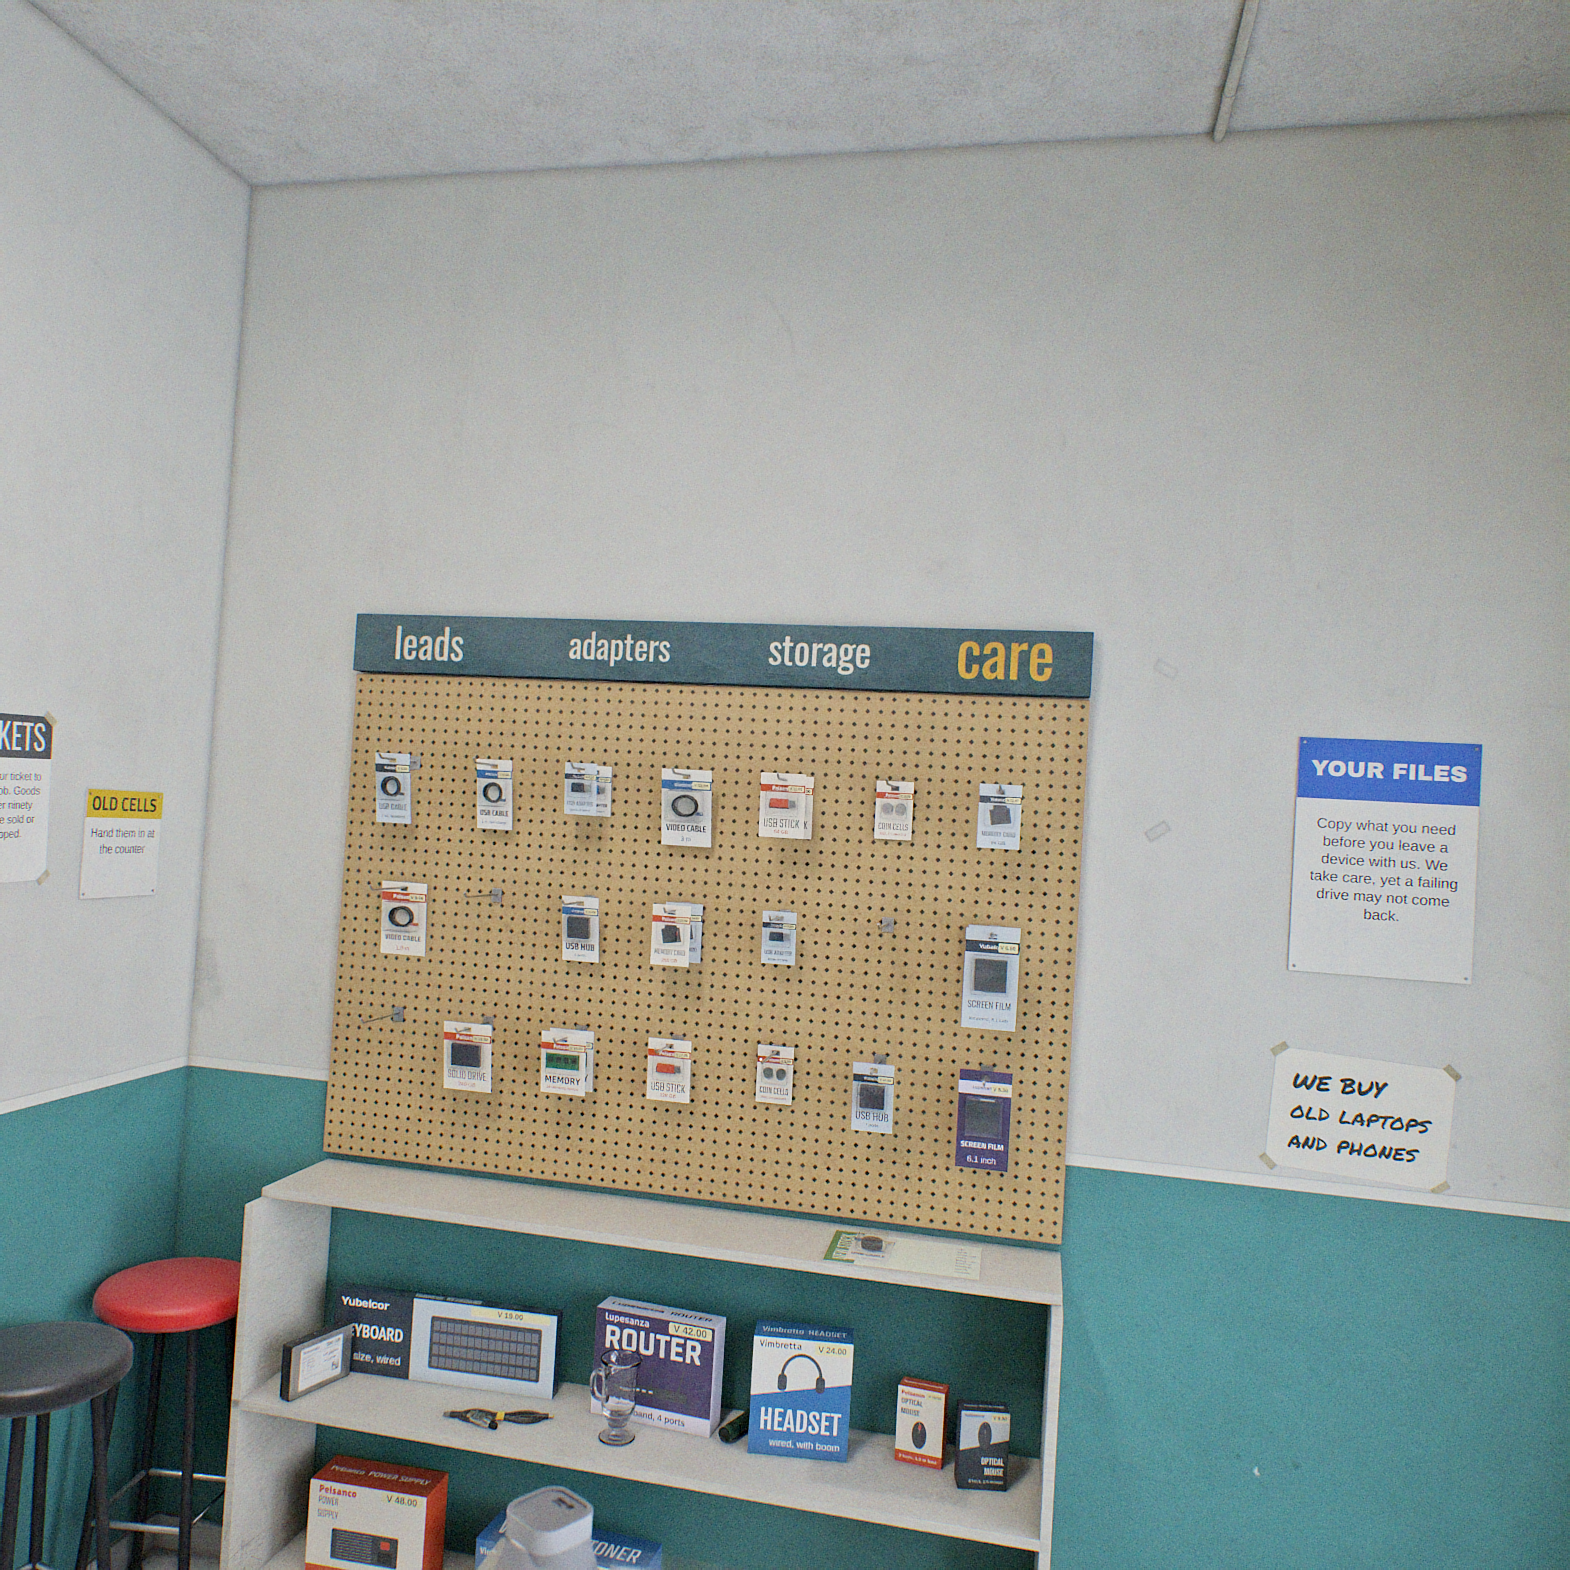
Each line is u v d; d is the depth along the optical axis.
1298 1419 2.224
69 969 2.371
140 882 2.542
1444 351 2.242
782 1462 2.243
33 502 2.229
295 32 2.203
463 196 2.660
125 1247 2.558
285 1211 2.467
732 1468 2.211
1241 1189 2.258
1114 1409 2.290
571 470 2.585
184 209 2.567
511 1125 2.534
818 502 2.472
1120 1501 2.281
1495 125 2.238
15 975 2.246
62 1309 2.398
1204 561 2.314
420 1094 2.579
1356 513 2.262
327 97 2.401
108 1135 2.494
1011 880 2.344
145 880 2.555
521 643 2.554
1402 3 1.958
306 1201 2.395
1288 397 2.294
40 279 2.218
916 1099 2.366
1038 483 2.384
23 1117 2.279
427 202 2.678
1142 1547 2.270
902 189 2.461
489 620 2.571
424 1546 2.393
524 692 2.564
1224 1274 2.259
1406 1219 2.199
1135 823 2.322
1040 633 2.336
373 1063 2.604
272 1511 2.478
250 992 2.694
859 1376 2.389
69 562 2.317
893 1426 2.372
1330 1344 2.217
